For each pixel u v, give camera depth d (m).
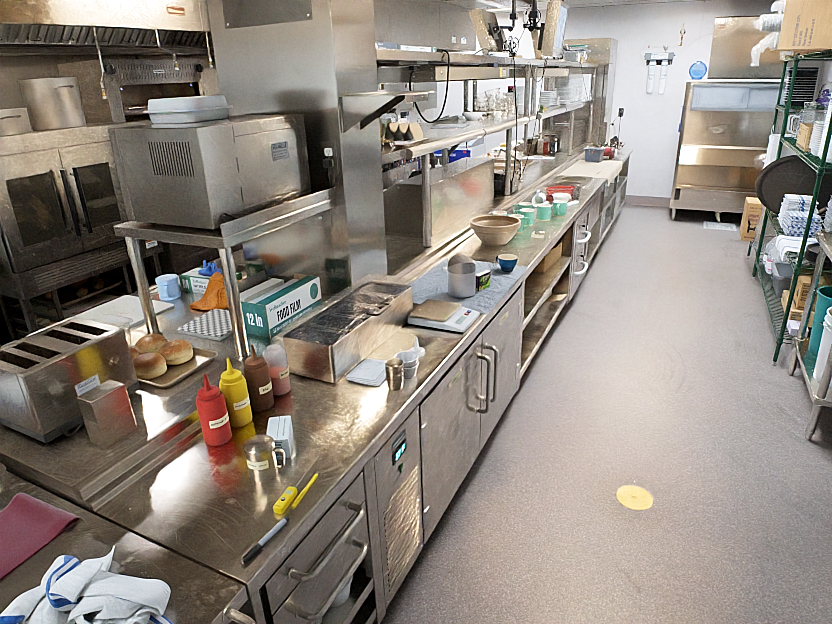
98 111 3.700
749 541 2.168
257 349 1.870
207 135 1.585
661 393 3.215
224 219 1.697
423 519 1.964
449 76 2.869
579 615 1.905
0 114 2.785
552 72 4.830
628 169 6.932
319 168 2.103
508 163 4.001
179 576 1.065
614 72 7.197
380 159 2.297
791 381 3.276
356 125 2.096
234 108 2.173
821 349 2.752
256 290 2.258
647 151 7.470
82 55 3.986
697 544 2.170
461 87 8.258
